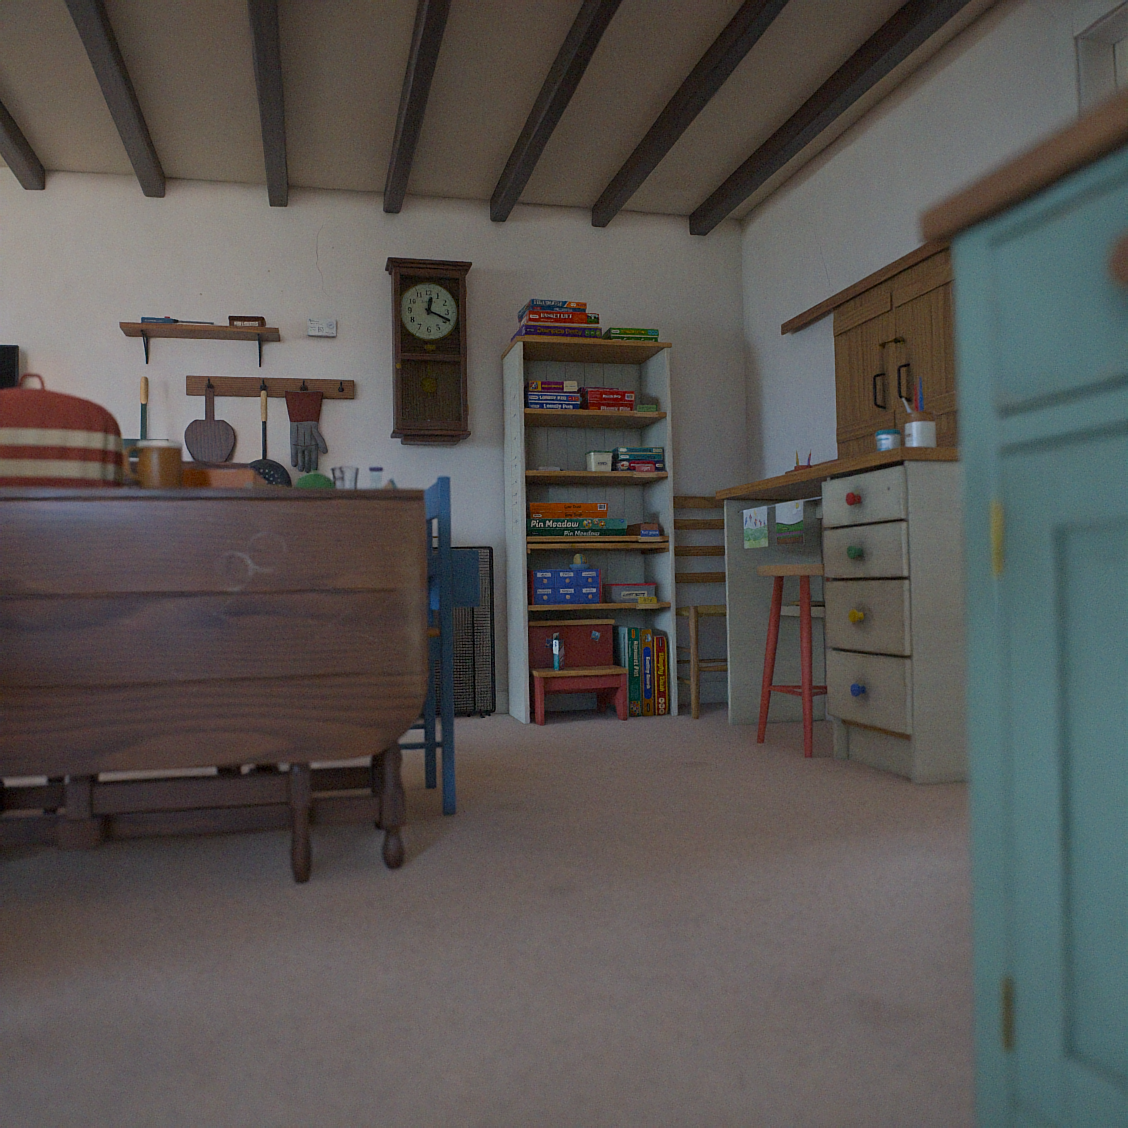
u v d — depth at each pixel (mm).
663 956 1465
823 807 2406
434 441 4164
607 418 4168
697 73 3227
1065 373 746
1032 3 2739
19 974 1425
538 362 4360
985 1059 845
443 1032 1225
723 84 3367
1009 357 807
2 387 3755
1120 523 704
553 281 4418
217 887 1843
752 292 4538
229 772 2361
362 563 1857
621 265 4498
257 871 1945
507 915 1662
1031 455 784
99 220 3963
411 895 1780
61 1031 1236
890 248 3452
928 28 2867
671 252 4559
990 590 836
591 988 1353
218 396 4058
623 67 3245
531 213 4402
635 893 1768
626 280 4502
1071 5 2597
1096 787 726
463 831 2242
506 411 4252
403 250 4259
